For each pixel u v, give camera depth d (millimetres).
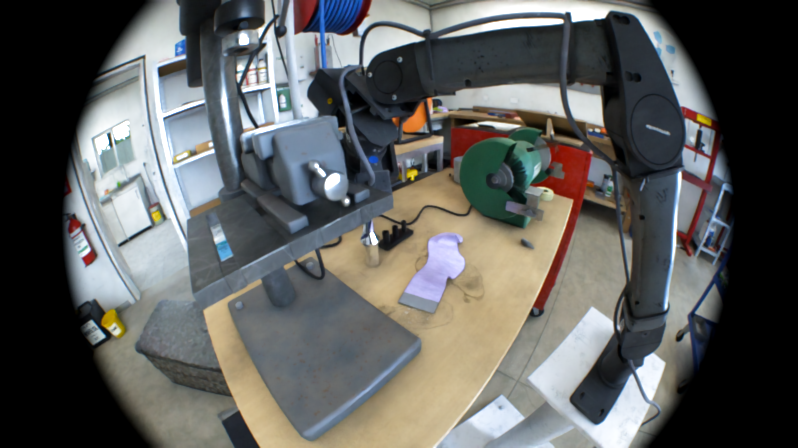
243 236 158
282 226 166
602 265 1498
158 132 1193
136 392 585
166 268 1745
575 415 200
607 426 160
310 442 210
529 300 405
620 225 200
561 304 1268
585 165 733
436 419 242
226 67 207
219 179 1775
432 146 1028
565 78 134
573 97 2169
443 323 386
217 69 199
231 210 203
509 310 392
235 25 114
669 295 1008
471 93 3123
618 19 75
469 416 797
